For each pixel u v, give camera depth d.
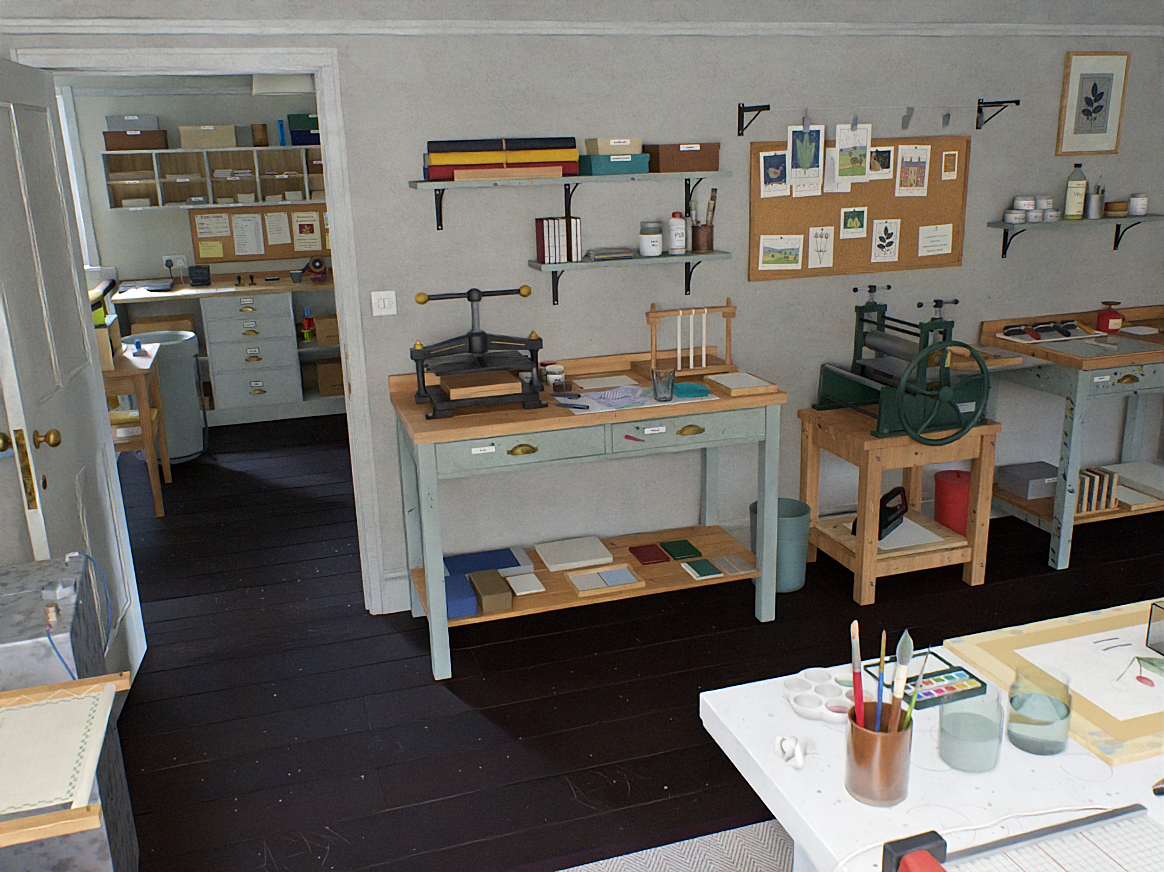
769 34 3.849
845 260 4.196
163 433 5.548
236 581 4.315
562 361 3.901
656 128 3.824
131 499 5.374
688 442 3.530
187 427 5.759
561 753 3.036
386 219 3.613
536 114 3.677
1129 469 4.632
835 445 4.007
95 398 3.343
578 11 3.628
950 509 4.385
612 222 3.867
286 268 7.175
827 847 1.215
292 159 6.996
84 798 1.578
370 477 3.815
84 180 6.638
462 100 3.587
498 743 3.099
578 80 3.691
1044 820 1.250
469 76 3.573
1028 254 4.475
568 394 3.535
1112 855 1.154
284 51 3.355
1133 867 1.134
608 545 4.056
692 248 3.883
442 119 3.583
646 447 3.486
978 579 4.071
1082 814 1.258
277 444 6.301
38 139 3.016
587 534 4.175
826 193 4.092
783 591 4.054
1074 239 4.528
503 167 3.516
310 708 3.320
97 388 3.377
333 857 2.619
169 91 6.656
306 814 2.791
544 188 3.755
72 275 3.244
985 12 4.111
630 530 4.231
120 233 6.800
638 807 2.781
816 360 4.290
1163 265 4.717
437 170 3.452
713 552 3.958
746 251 4.064
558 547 3.982
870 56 4.010
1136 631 1.683
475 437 3.260
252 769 3.002
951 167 4.233
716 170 3.755
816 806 1.288
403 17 3.459
